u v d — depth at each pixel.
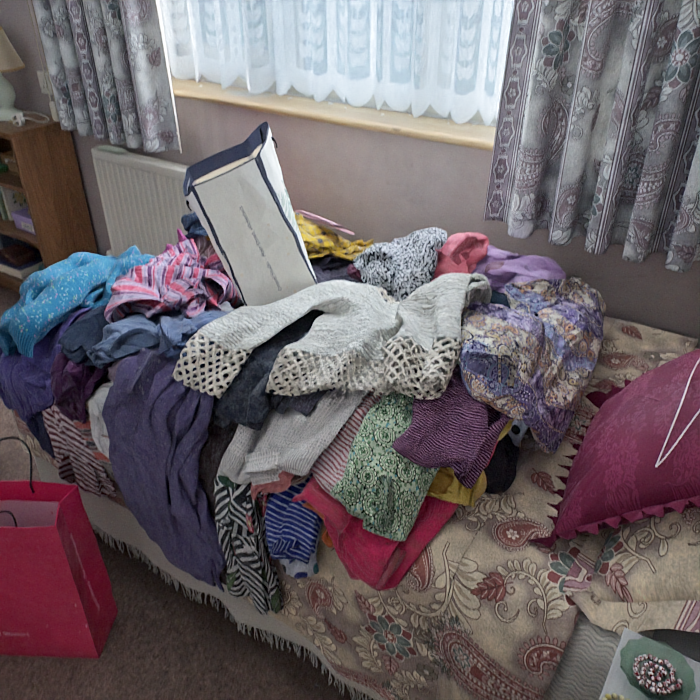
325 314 1.490
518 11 1.680
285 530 1.335
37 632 1.666
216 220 1.577
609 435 1.272
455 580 1.225
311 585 1.475
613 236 1.824
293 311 1.490
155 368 1.431
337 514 1.222
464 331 1.338
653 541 1.142
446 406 1.276
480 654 1.241
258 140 1.817
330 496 1.245
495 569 1.216
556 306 1.671
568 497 1.295
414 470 1.230
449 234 2.180
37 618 1.638
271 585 1.491
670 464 1.134
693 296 1.853
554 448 1.429
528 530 1.290
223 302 1.757
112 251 3.060
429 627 1.302
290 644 1.749
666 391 1.227
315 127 2.277
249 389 1.393
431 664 1.352
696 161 1.566
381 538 1.262
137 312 1.743
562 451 1.477
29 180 2.869
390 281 1.809
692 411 1.149
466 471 1.202
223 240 1.593
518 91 1.784
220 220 1.576
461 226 2.144
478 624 1.211
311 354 1.358
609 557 1.185
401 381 1.245
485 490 1.340
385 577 1.248
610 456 1.232
